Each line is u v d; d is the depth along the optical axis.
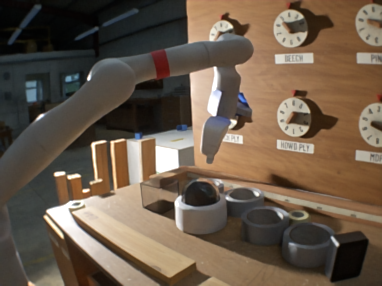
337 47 0.723
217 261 0.555
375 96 0.672
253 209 0.681
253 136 0.992
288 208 0.771
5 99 7.751
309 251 0.488
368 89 0.683
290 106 0.860
